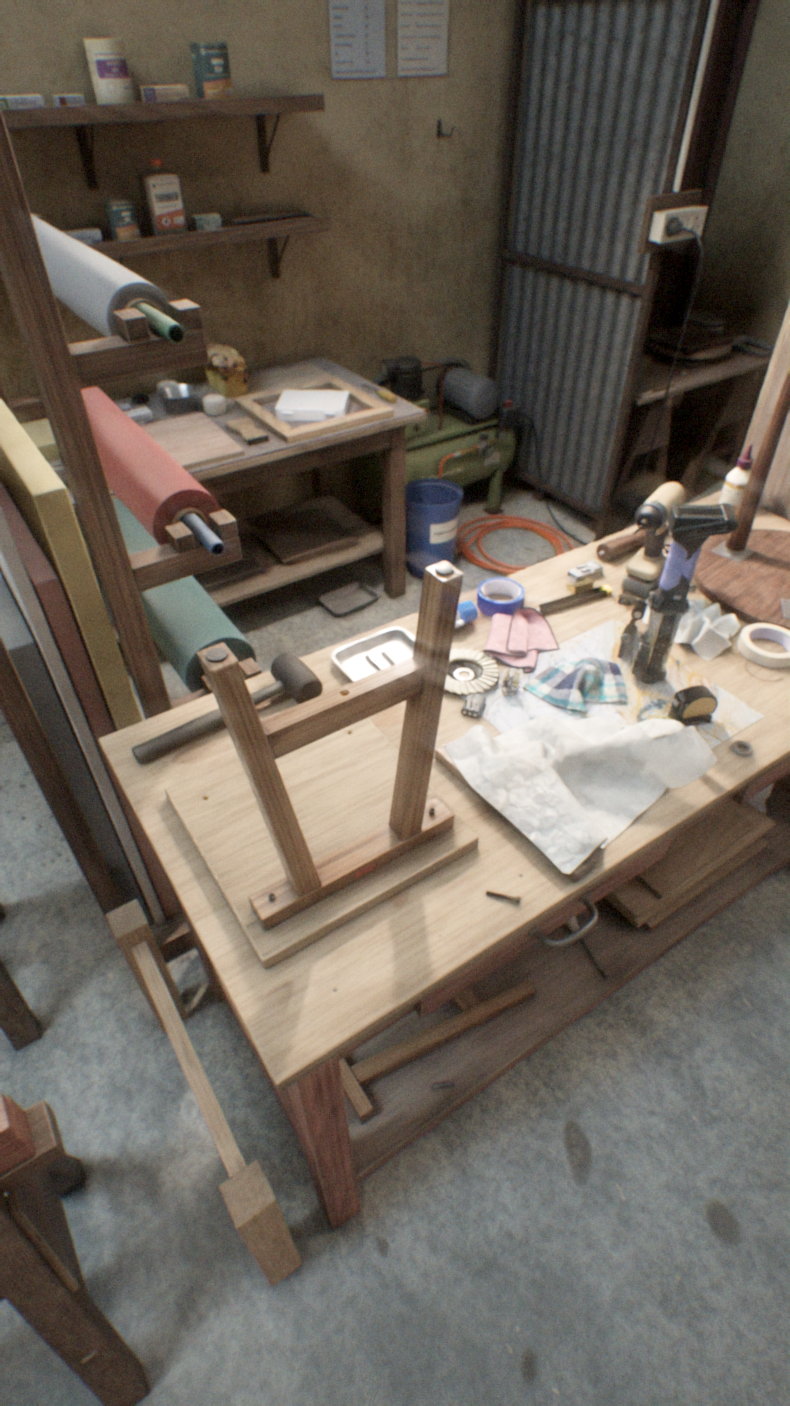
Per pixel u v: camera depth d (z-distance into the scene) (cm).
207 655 67.1
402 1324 131.3
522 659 137.5
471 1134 153.9
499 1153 151.2
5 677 113.2
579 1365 127.1
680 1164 149.5
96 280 106.6
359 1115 135.1
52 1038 169.3
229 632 144.9
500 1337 129.9
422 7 247.3
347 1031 86.9
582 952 162.7
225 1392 124.8
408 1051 143.4
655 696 130.2
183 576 120.7
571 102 261.3
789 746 121.0
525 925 97.9
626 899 166.1
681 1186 146.6
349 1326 131.1
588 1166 149.4
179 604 150.7
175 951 184.6
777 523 176.0
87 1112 157.6
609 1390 124.7
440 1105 139.7
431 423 323.2
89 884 148.2
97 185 225.1
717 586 152.2
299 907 95.2
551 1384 125.3
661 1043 167.4
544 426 333.0
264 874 100.4
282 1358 128.0
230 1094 160.0
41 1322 104.5
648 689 131.6
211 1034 169.7
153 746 118.6
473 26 259.8
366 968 92.7
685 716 122.6
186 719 127.0
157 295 104.3
